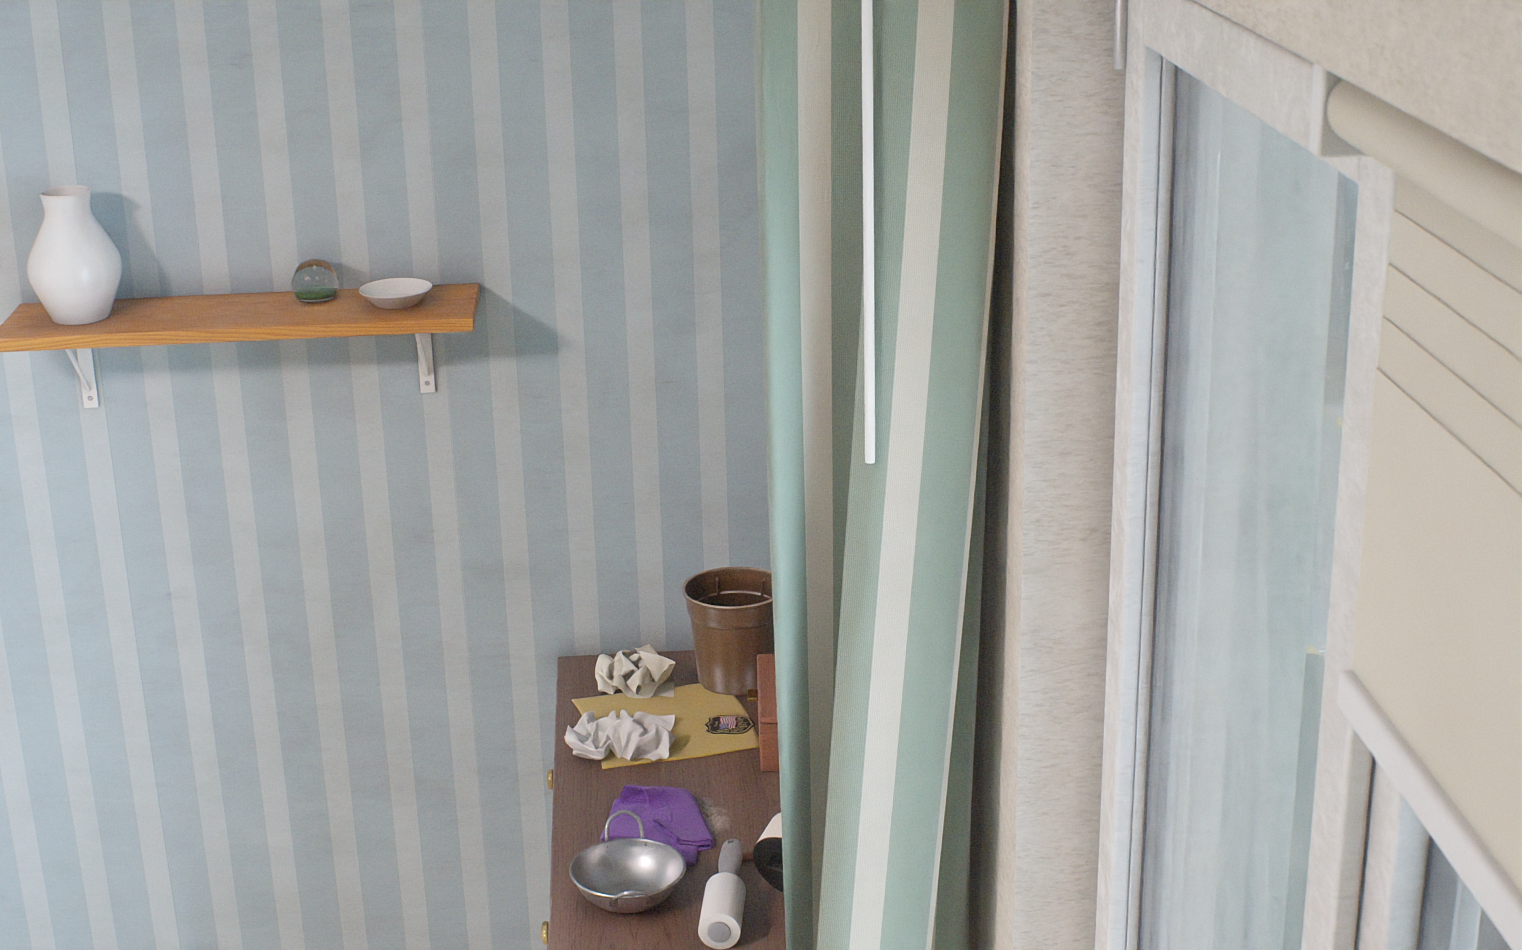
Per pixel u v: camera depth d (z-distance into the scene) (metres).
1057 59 2.009
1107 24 2.002
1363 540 1.323
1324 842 1.489
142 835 3.577
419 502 3.422
